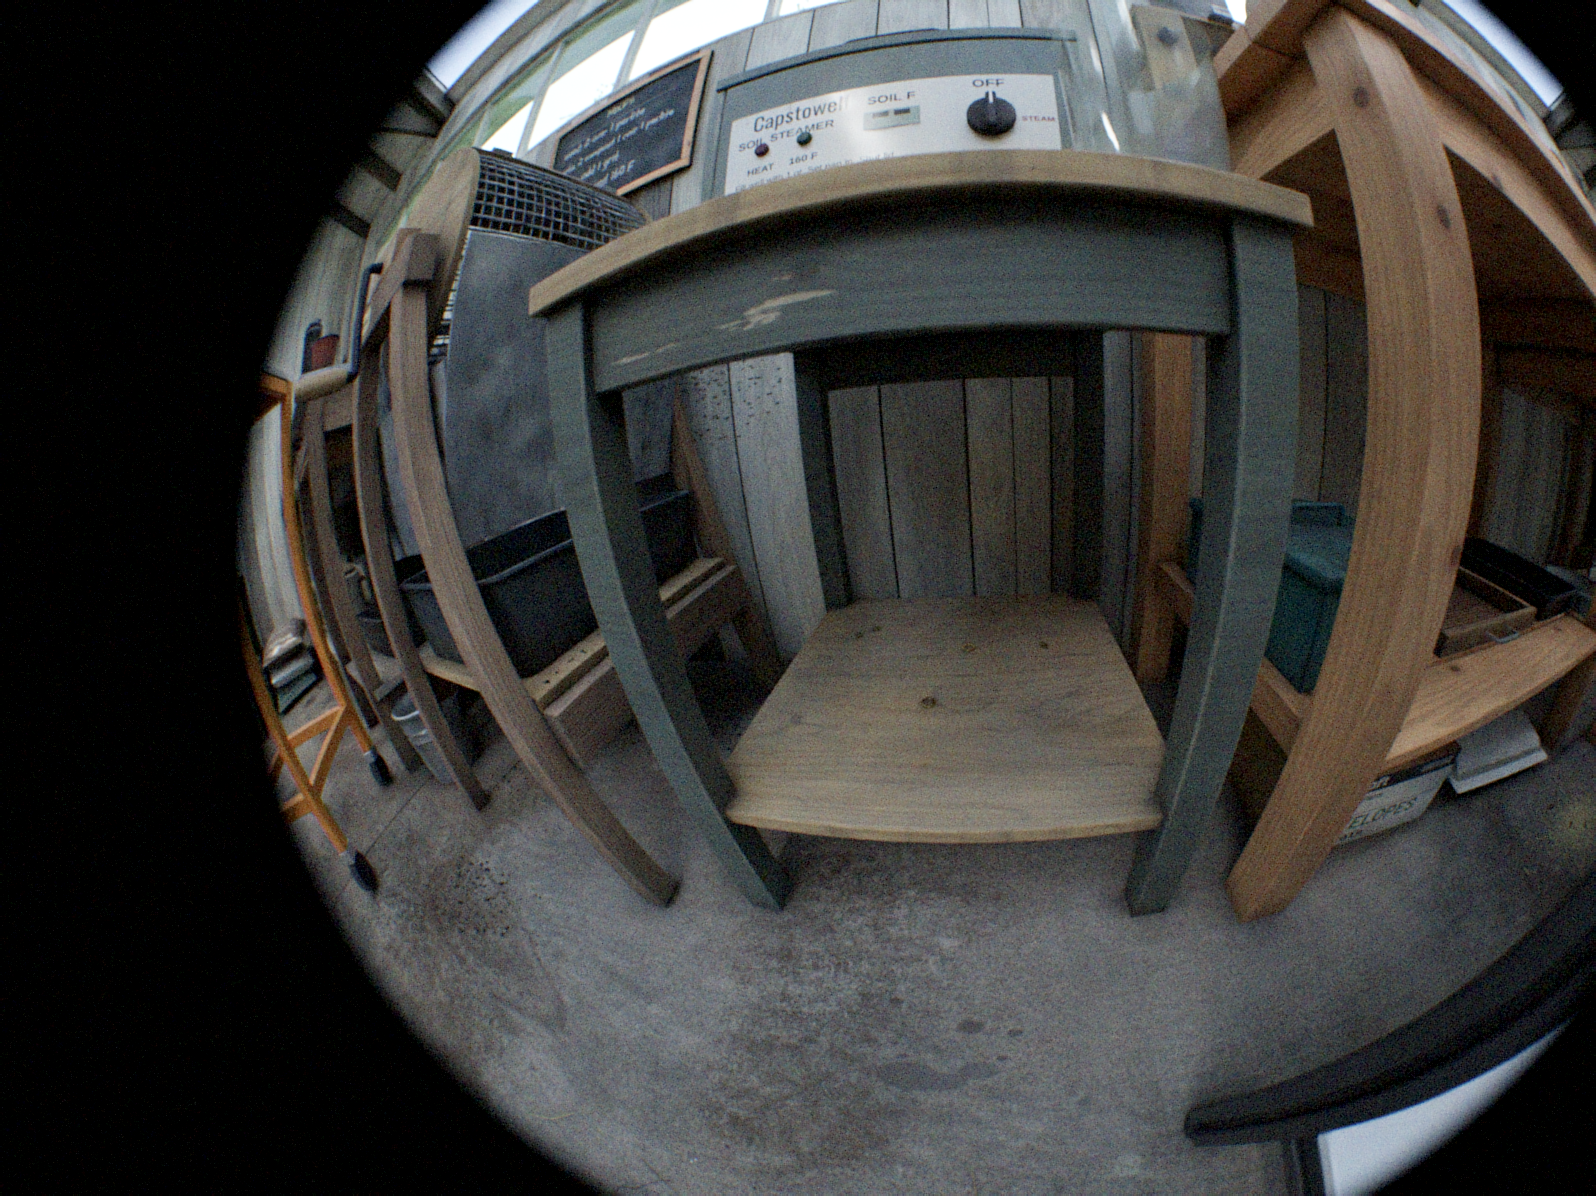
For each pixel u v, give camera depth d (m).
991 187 0.165
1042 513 0.778
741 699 0.768
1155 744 0.401
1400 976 0.185
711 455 0.740
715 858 0.432
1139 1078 0.193
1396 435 0.195
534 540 0.564
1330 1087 0.054
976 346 0.612
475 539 0.265
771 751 0.407
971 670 0.549
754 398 0.708
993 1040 0.250
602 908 0.310
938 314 0.202
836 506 0.706
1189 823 0.310
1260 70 0.177
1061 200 0.179
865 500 0.771
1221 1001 0.251
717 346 0.204
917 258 0.191
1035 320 0.202
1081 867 0.442
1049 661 0.560
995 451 0.742
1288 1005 0.220
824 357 0.615
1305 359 0.668
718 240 0.176
